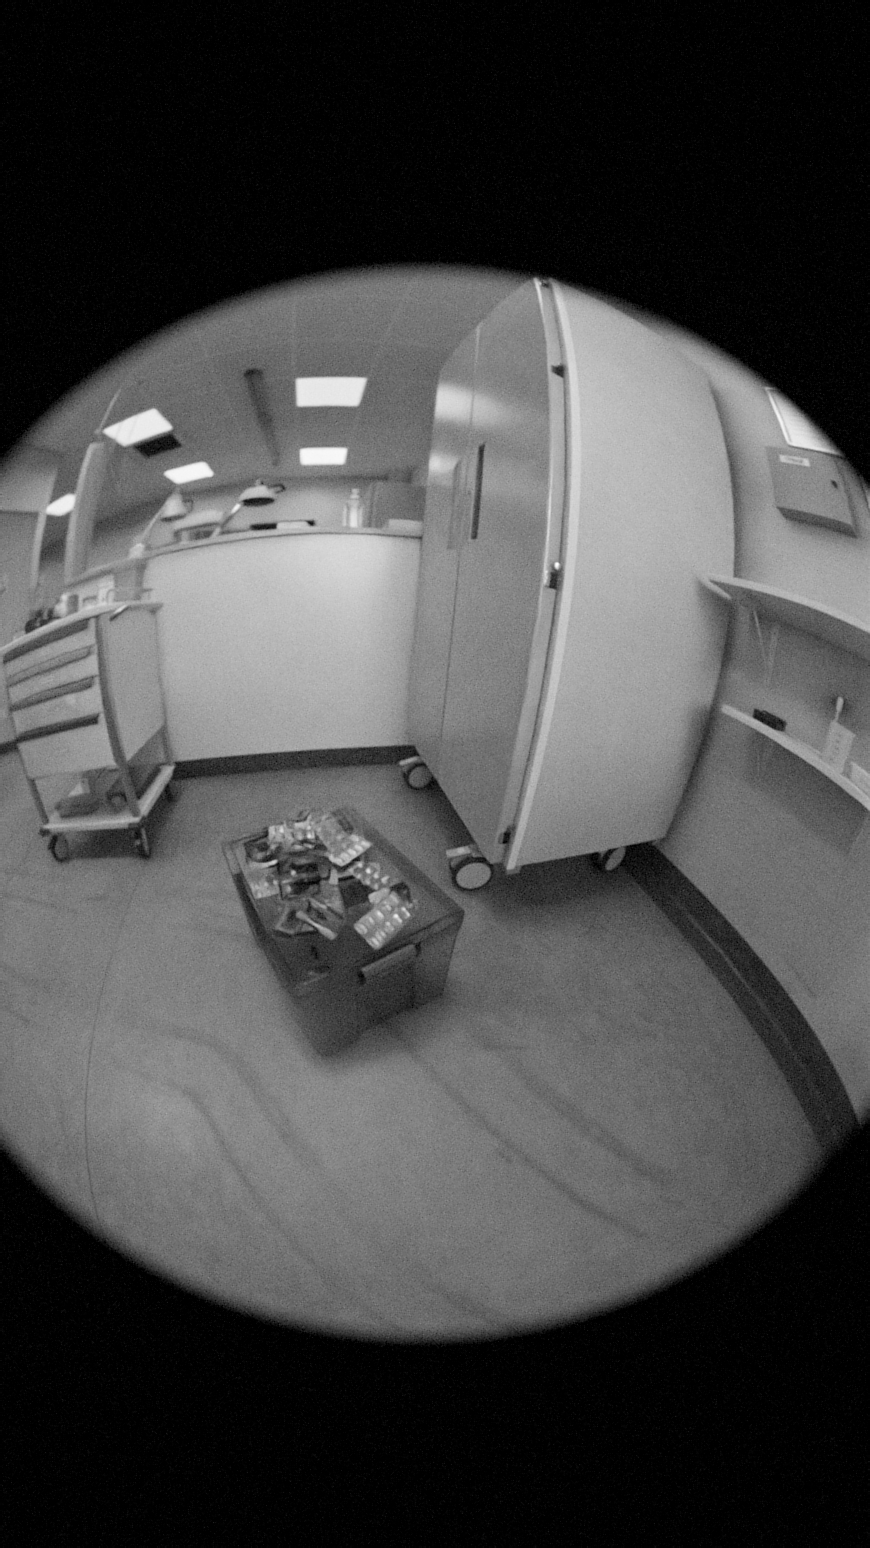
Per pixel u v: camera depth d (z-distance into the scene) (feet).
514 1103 1.717
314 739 5.316
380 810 4.685
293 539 3.689
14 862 2.583
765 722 1.825
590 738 2.466
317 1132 1.451
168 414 3.065
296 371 3.136
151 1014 1.863
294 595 4.134
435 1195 1.123
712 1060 1.688
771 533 1.349
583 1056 1.995
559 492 1.495
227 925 2.817
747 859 2.496
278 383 3.524
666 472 1.368
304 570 3.981
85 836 3.434
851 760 1.280
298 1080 1.761
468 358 1.494
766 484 1.022
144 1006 1.897
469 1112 1.671
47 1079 0.858
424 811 4.747
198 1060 1.685
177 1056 1.650
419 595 4.180
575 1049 2.056
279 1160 1.208
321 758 5.526
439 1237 0.828
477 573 2.583
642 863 4.002
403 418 6.512
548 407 1.102
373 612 4.560
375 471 11.590
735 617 2.223
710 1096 1.398
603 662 2.163
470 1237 0.819
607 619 1.997
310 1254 0.595
